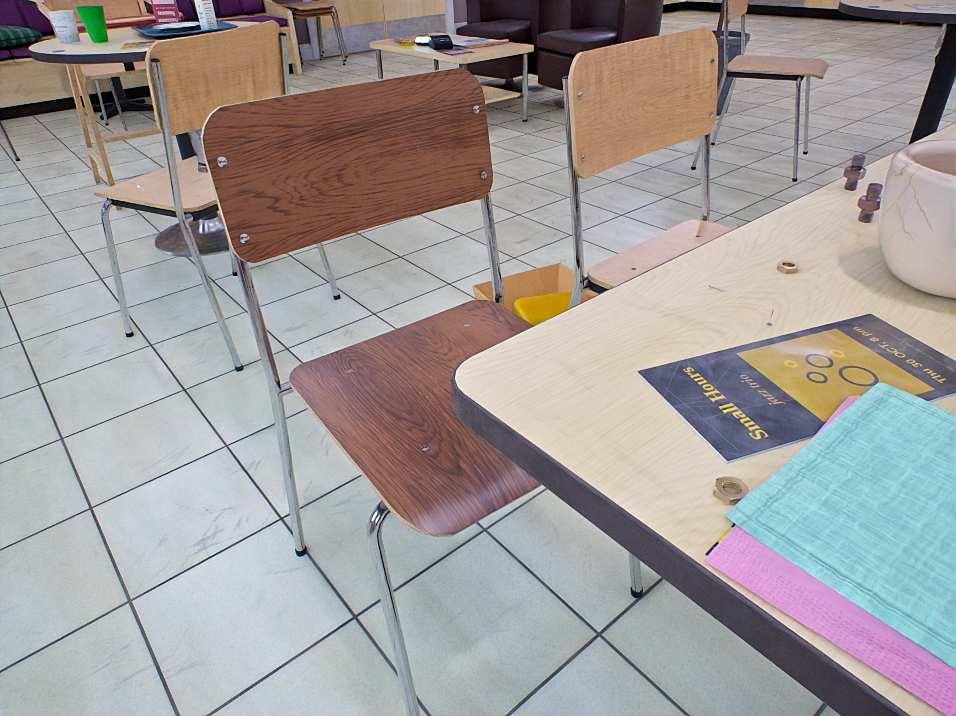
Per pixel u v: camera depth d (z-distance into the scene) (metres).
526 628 1.101
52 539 1.305
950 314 0.502
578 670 1.035
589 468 0.375
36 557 1.268
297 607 1.152
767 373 0.443
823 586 0.300
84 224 2.786
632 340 0.488
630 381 0.444
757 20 7.548
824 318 0.504
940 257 0.489
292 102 0.861
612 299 0.542
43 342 1.962
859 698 0.266
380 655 1.069
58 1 2.807
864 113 3.857
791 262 0.577
